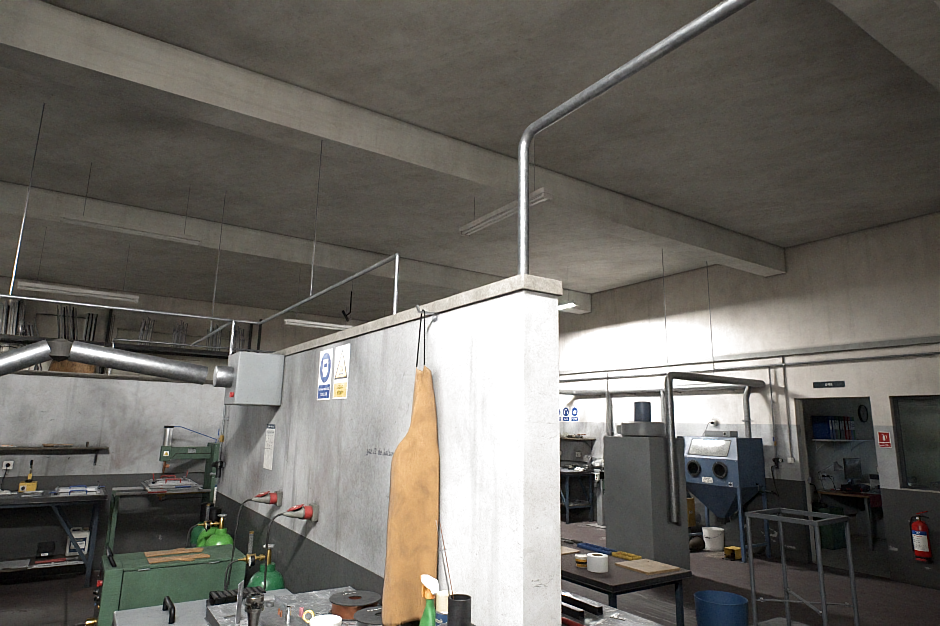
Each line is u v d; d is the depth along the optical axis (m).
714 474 7.771
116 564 3.339
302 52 4.009
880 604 5.651
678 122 4.824
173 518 6.782
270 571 3.143
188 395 7.065
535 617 1.700
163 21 3.725
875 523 9.187
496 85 4.351
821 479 9.121
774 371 7.983
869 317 7.097
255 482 4.166
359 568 2.596
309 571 3.089
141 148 5.488
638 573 4.282
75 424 6.402
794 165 5.561
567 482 10.064
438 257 8.882
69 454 6.332
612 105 4.589
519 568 1.713
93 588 5.643
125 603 3.226
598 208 6.082
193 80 3.991
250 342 12.822
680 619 4.325
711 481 7.811
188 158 5.679
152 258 9.267
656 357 9.649
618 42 3.837
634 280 10.024
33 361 3.276
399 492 2.081
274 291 11.457
